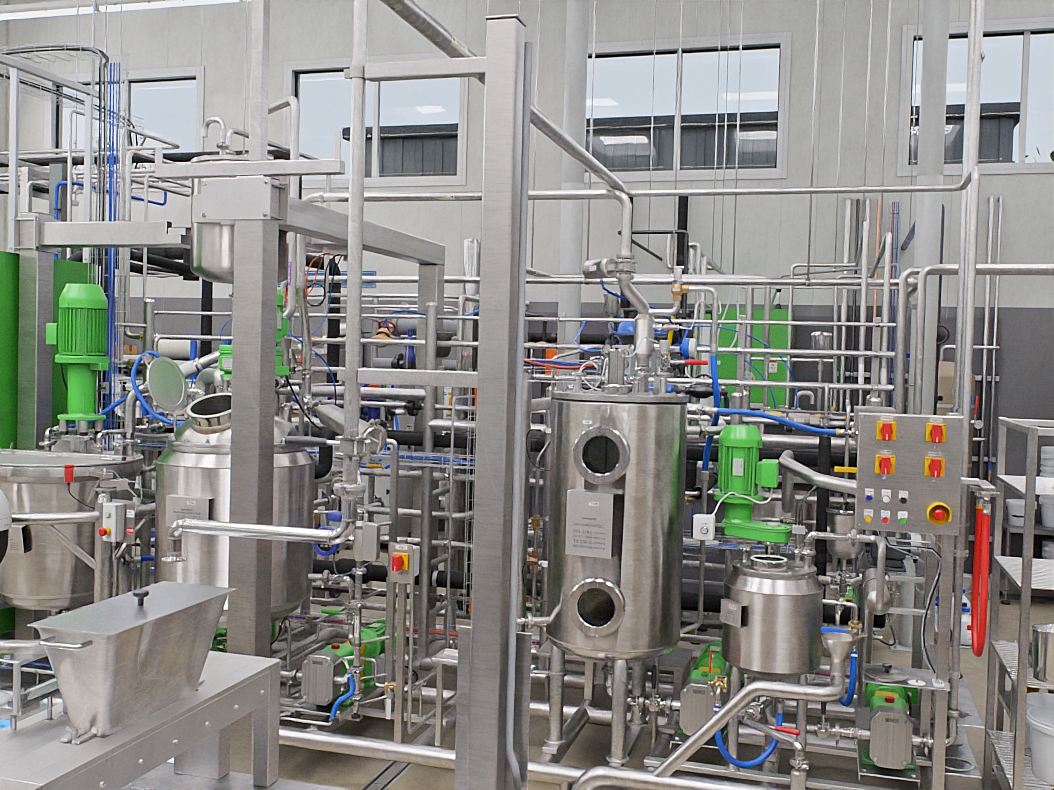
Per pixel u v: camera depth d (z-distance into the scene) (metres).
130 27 11.104
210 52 10.845
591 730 5.264
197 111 10.890
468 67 1.984
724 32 9.393
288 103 4.950
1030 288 8.748
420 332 5.942
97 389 5.663
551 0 9.827
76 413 5.115
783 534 4.149
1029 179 8.730
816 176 9.202
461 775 2.071
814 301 9.232
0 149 11.507
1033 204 8.726
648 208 9.620
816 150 9.197
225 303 10.866
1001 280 8.808
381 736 5.100
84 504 4.741
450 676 6.091
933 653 4.159
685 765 4.120
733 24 9.369
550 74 9.847
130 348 10.775
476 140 10.065
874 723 3.989
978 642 3.629
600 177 4.158
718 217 9.446
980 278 8.853
